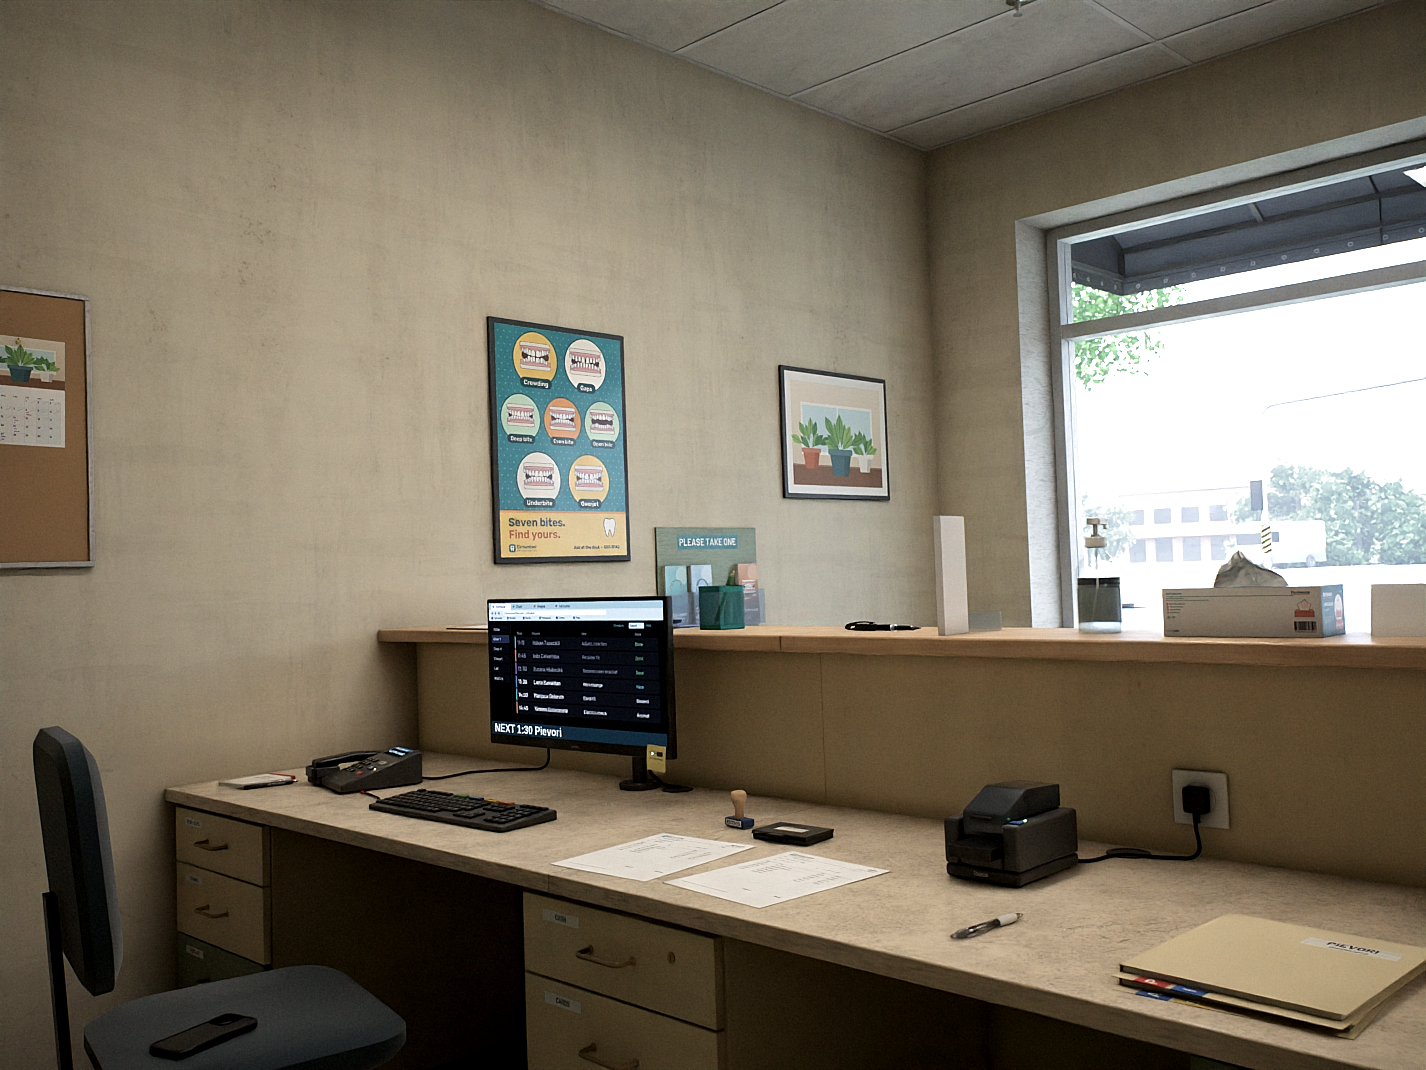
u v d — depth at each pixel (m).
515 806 2.455
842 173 5.007
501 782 2.869
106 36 2.981
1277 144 4.411
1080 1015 1.338
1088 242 6.247
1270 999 1.276
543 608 2.668
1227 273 6.103
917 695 2.316
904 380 5.242
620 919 1.874
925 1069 2.069
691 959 1.769
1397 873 1.758
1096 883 1.802
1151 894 1.736
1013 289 5.131
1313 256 5.830
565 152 3.975
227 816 2.812
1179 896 1.722
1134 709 2.023
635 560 4.100
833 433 4.859
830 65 4.483
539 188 3.891
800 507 4.716
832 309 4.917
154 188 3.041
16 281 2.812
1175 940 1.468
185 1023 2.082
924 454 5.320
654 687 2.458
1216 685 1.932
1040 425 5.196
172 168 3.075
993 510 5.193
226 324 3.150
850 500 4.938
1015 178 5.128
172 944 2.981
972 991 1.430
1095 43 4.386
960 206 5.310
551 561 3.832
